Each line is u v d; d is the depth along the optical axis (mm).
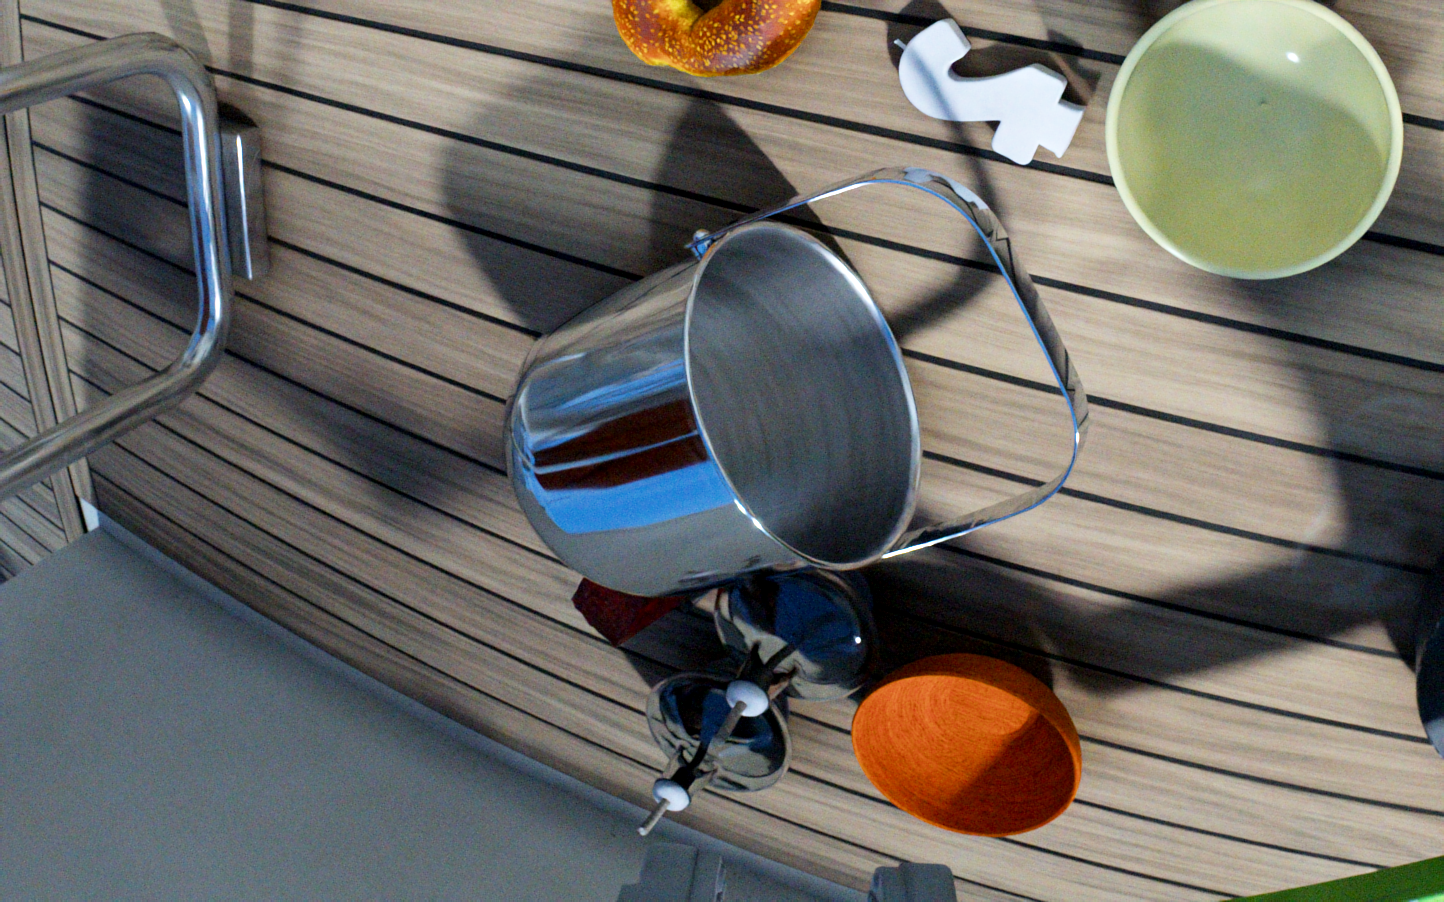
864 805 656
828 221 558
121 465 877
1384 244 467
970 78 511
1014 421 551
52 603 830
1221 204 465
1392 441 485
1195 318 507
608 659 698
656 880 140
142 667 792
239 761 729
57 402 899
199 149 662
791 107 551
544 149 609
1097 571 555
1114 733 577
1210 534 528
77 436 593
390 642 785
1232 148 471
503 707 755
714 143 570
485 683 754
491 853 702
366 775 747
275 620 843
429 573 742
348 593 787
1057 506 554
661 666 683
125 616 842
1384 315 474
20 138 816
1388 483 491
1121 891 606
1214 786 564
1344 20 393
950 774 592
